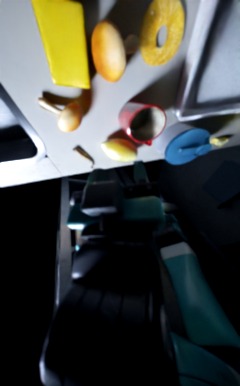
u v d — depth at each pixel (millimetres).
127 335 61
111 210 94
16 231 2391
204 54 231
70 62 187
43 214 2071
